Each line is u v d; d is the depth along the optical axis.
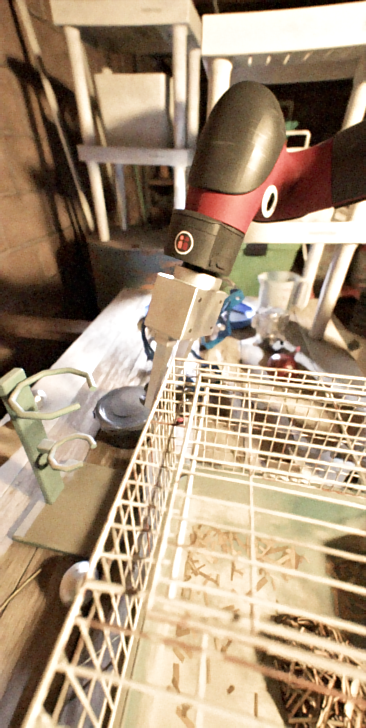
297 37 0.584
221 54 0.605
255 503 0.428
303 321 1.022
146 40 1.214
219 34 0.592
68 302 1.911
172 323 0.365
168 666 0.335
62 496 0.475
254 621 0.142
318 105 7.299
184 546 0.164
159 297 0.367
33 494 0.492
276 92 7.271
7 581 0.400
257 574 0.400
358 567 0.412
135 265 1.252
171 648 0.345
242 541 0.431
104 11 0.976
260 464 0.539
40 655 0.347
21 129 1.445
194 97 1.232
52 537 0.427
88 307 2.180
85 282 2.116
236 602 0.377
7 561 0.417
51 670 0.135
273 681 0.329
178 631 0.355
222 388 0.287
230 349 0.868
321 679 0.300
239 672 0.333
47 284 1.682
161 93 1.085
